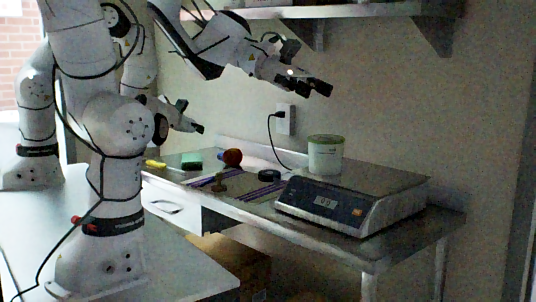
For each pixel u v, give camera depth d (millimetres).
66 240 1227
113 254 992
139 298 963
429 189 1547
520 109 1335
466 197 1464
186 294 980
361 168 1536
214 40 1191
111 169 959
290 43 1188
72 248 992
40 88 1513
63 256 988
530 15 1279
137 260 1032
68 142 2335
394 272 1724
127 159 953
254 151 2116
